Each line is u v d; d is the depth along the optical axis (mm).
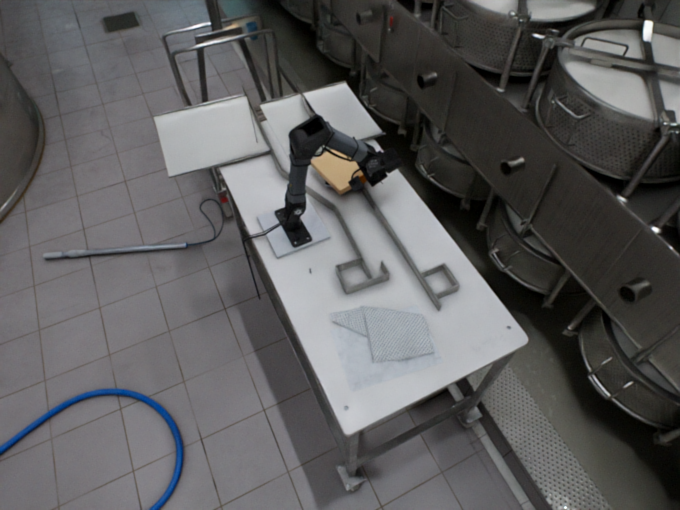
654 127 1407
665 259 1499
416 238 1687
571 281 2089
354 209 1764
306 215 1727
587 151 1579
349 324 1471
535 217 2008
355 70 3232
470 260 2626
